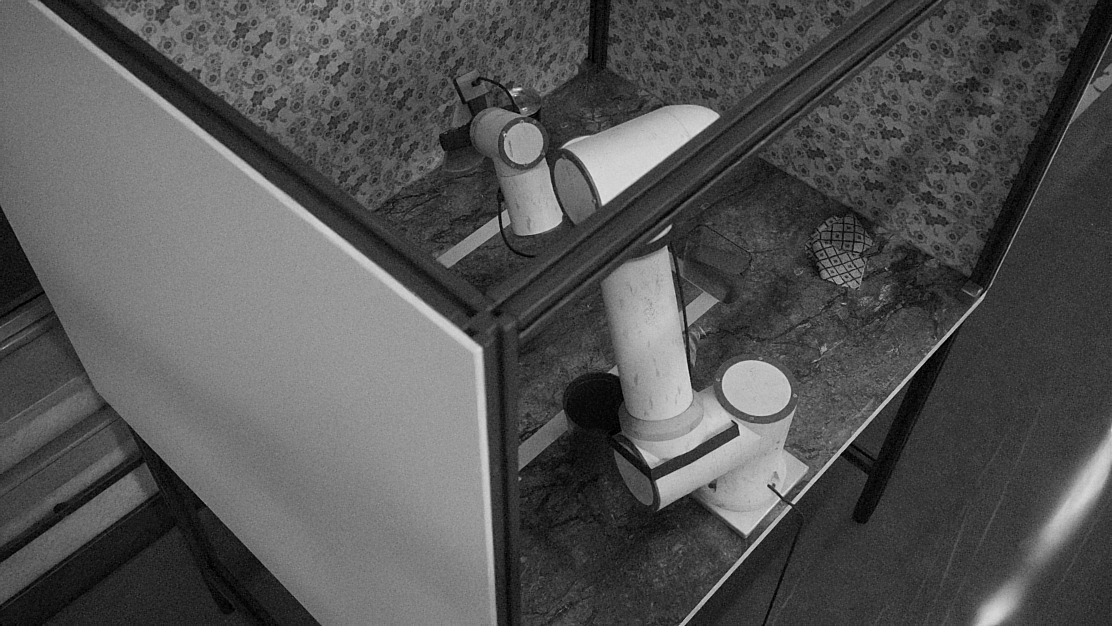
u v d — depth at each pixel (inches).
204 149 30.53
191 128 30.42
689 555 62.64
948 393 109.91
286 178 29.17
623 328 53.93
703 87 85.03
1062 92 62.87
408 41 73.57
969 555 98.28
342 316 30.28
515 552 34.59
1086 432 107.11
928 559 97.95
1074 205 127.84
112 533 92.99
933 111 71.26
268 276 32.85
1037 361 112.74
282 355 36.45
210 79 62.86
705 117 51.69
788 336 73.27
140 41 32.96
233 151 29.85
